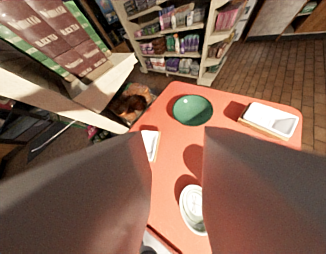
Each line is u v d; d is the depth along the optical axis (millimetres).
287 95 1079
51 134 2063
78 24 197
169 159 286
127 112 438
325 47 1308
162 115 396
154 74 2299
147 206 55
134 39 1787
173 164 274
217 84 1496
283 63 1358
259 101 309
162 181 258
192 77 1608
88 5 2000
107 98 308
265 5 1459
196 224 187
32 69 291
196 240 184
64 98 208
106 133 705
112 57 360
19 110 1876
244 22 1733
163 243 188
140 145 57
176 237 193
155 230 208
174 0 1160
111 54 385
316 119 875
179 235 193
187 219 192
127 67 315
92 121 284
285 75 1236
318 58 1240
